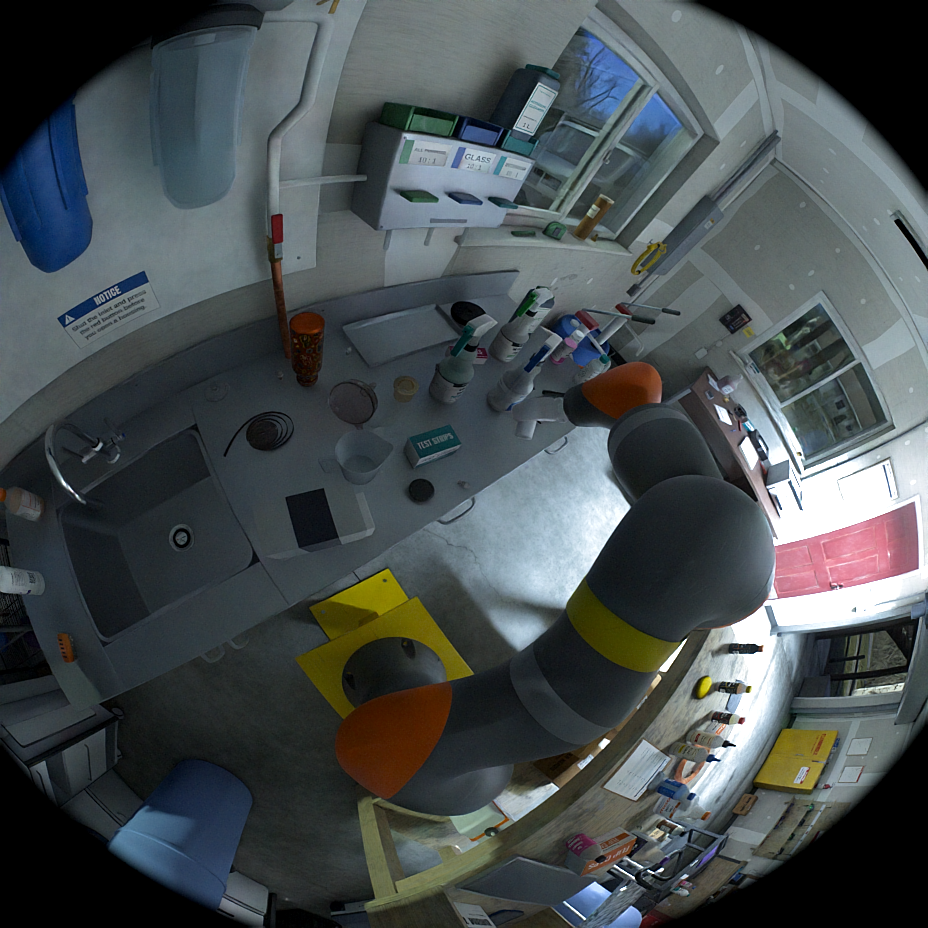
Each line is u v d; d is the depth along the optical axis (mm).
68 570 333
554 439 909
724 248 1410
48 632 228
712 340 1925
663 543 184
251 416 655
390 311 890
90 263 198
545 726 186
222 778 595
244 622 480
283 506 467
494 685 243
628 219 1144
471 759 187
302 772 822
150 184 174
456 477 760
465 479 765
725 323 1714
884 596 860
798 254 960
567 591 1672
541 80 225
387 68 187
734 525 162
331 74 161
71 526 399
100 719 402
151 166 148
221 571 698
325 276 631
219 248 377
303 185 362
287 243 467
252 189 310
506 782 220
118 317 324
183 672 872
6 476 235
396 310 902
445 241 732
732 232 1276
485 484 776
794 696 1950
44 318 181
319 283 641
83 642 282
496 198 501
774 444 1824
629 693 173
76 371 324
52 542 330
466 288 989
